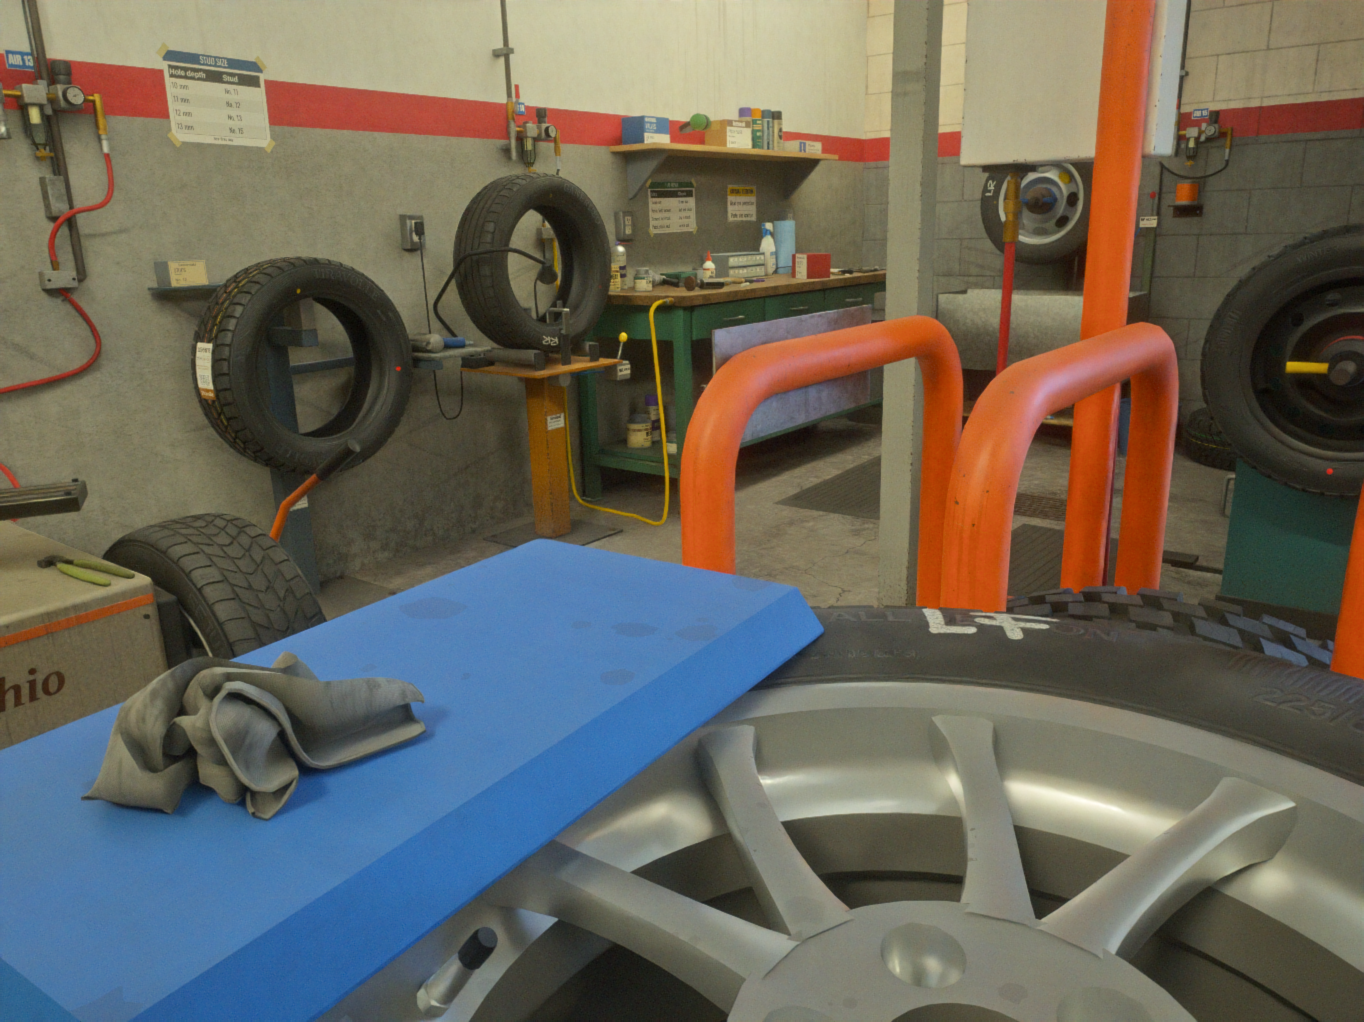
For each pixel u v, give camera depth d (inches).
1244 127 185.98
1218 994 19.10
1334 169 179.17
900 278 101.35
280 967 12.03
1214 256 193.80
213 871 13.19
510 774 15.37
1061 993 14.70
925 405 49.58
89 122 105.05
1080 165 188.44
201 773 14.64
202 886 12.89
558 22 153.75
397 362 121.41
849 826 20.82
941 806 20.70
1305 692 19.76
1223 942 18.17
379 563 141.85
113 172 107.56
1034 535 144.16
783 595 22.36
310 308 114.24
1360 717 18.81
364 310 117.59
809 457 198.02
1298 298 92.53
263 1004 11.78
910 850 20.92
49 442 106.48
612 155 167.27
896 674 22.06
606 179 166.97
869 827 20.84
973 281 223.75
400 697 16.27
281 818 14.35
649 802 20.04
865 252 238.01
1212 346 96.08
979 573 28.40
